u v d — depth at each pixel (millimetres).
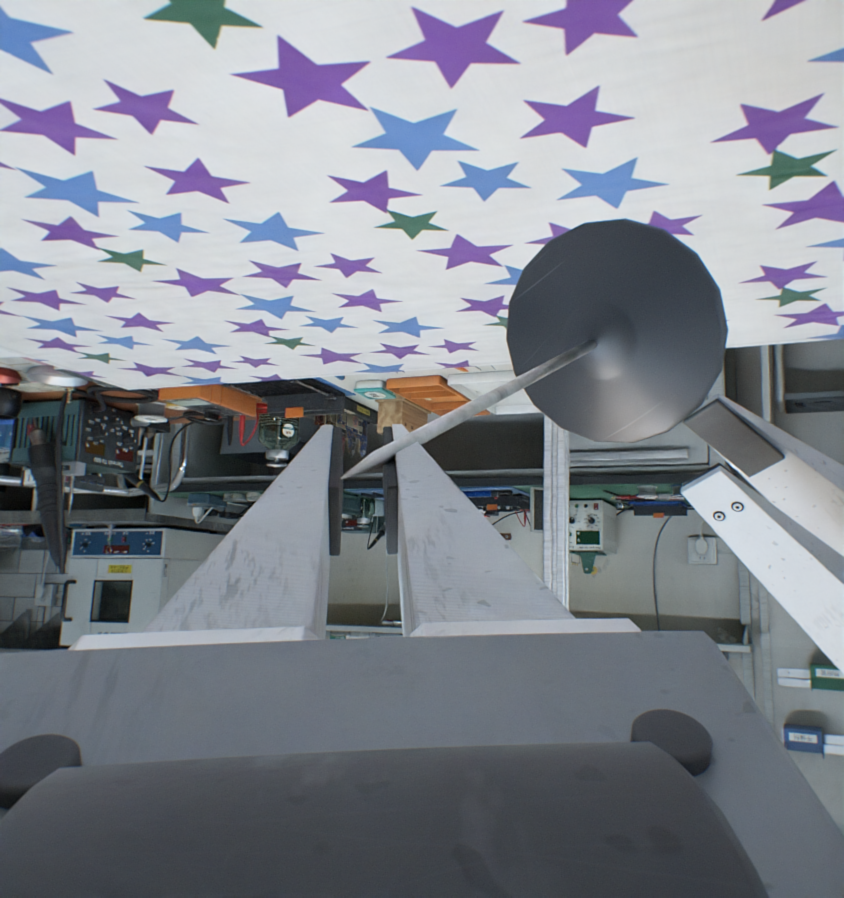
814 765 2809
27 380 1497
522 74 432
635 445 2550
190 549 3344
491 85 441
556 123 474
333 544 166
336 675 81
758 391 3042
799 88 441
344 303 769
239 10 394
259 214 597
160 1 391
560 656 84
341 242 638
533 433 3302
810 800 68
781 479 308
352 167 527
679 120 469
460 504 150
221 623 112
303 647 85
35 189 576
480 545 135
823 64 423
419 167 525
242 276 713
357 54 421
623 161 512
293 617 114
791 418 2991
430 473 164
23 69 447
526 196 558
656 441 2531
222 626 112
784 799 68
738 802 68
